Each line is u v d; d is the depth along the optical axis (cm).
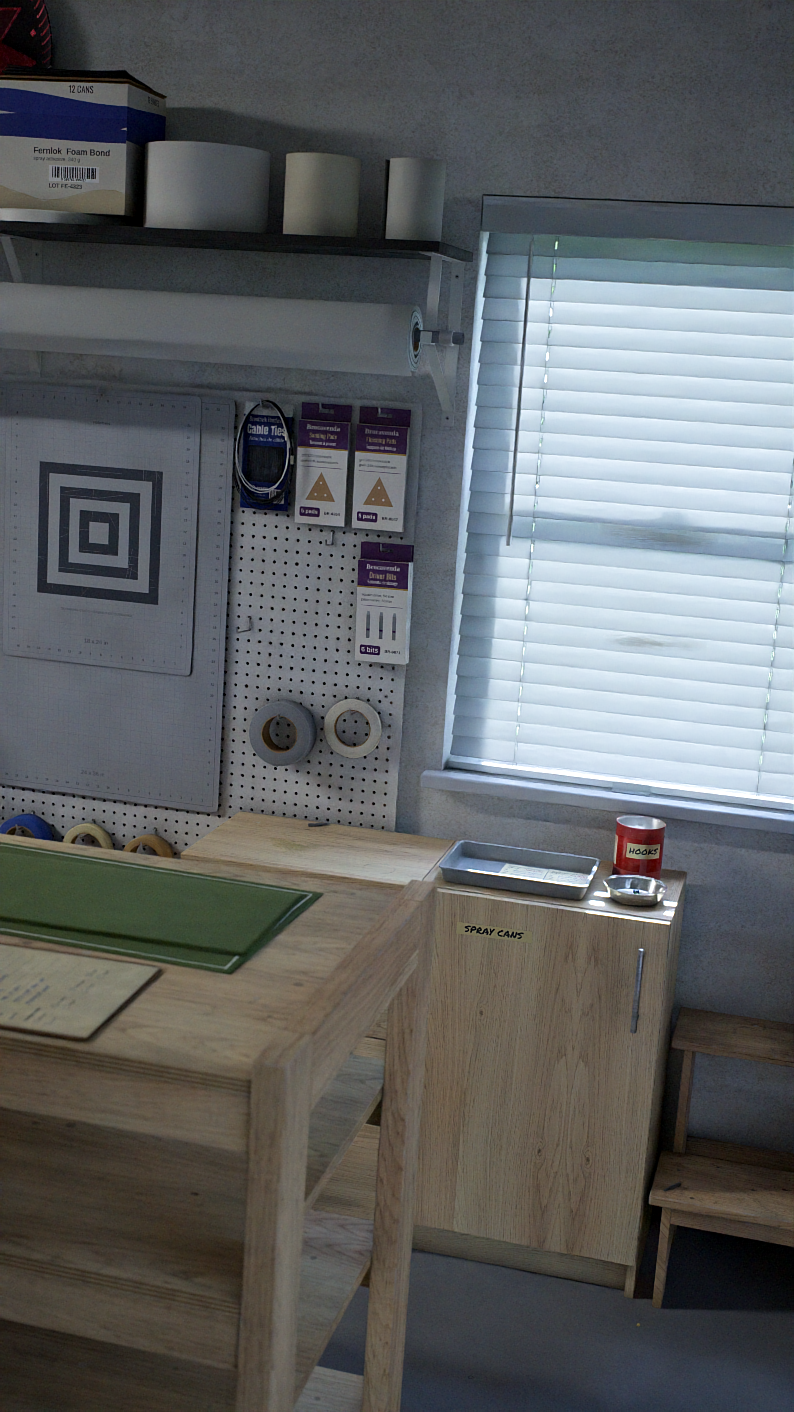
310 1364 206.7
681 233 329.1
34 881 223.1
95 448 366.1
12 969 192.9
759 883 349.7
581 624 352.0
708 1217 326.6
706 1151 357.6
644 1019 322.1
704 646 347.4
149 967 196.2
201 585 365.9
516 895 327.7
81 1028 177.8
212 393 358.0
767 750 346.7
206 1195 195.6
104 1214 190.0
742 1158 355.8
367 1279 238.9
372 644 355.3
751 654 344.9
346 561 357.3
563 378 344.4
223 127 349.2
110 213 331.9
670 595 347.8
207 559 364.4
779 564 340.7
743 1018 352.3
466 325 343.8
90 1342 208.2
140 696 374.6
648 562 346.5
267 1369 174.9
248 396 356.1
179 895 221.2
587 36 327.2
